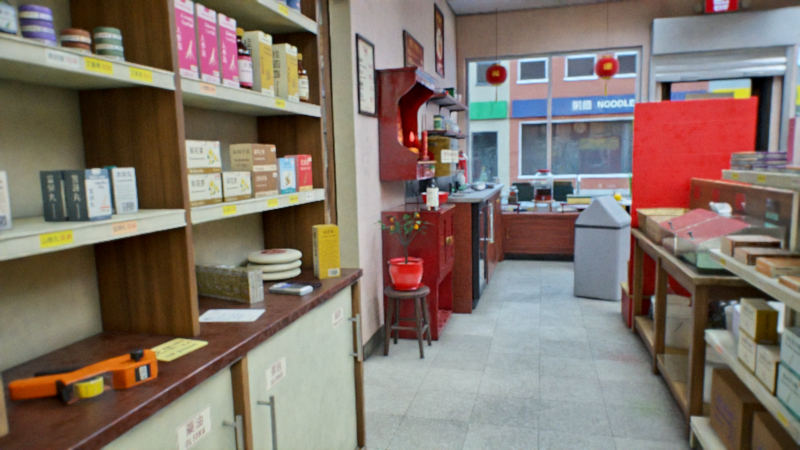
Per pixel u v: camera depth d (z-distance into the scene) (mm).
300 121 1922
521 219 6168
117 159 1205
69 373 930
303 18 1758
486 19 6395
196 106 1590
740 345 1764
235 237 1836
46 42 861
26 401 901
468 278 4115
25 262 1090
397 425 2432
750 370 1681
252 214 1943
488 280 4696
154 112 1165
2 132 1041
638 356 3192
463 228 4073
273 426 1267
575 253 4529
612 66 5825
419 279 3277
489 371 3024
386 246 3552
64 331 1180
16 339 1072
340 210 3114
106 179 983
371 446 2259
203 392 1106
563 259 6168
